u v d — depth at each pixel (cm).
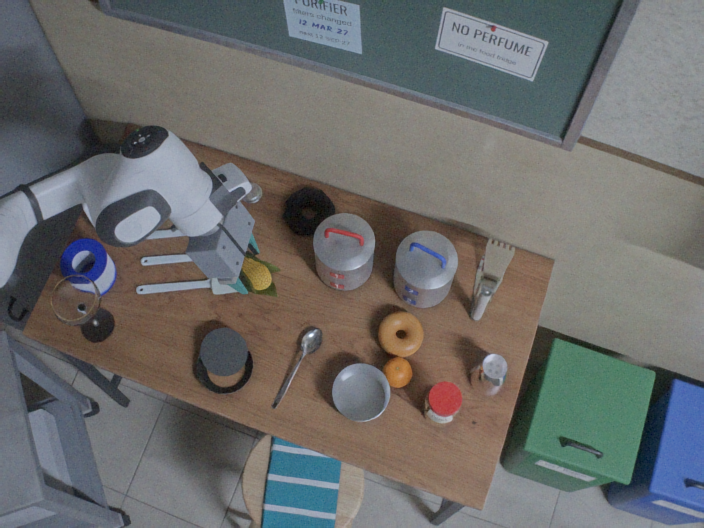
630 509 219.0
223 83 159.0
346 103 149.9
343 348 168.0
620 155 132.5
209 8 134.7
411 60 128.4
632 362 210.5
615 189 142.1
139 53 159.5
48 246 198.0
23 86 163.8
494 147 145.0
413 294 164.0
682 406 191.5
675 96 114.0
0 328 249.6
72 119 189.3
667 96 114.8
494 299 171.5
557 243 168.1
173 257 175.4
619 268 167.6
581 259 170.4
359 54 132.0
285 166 182.2
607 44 106.9
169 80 165.4
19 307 207.6
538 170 146.3
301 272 174.5
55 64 173.3
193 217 118.8
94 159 118.8
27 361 183.6
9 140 165.5
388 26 122.7
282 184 182.6
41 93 171.8
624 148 130.4
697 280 159.3
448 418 154.5
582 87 118.4
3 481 160.2
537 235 168.3
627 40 107.9
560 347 198.0
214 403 164.0
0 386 168.0
